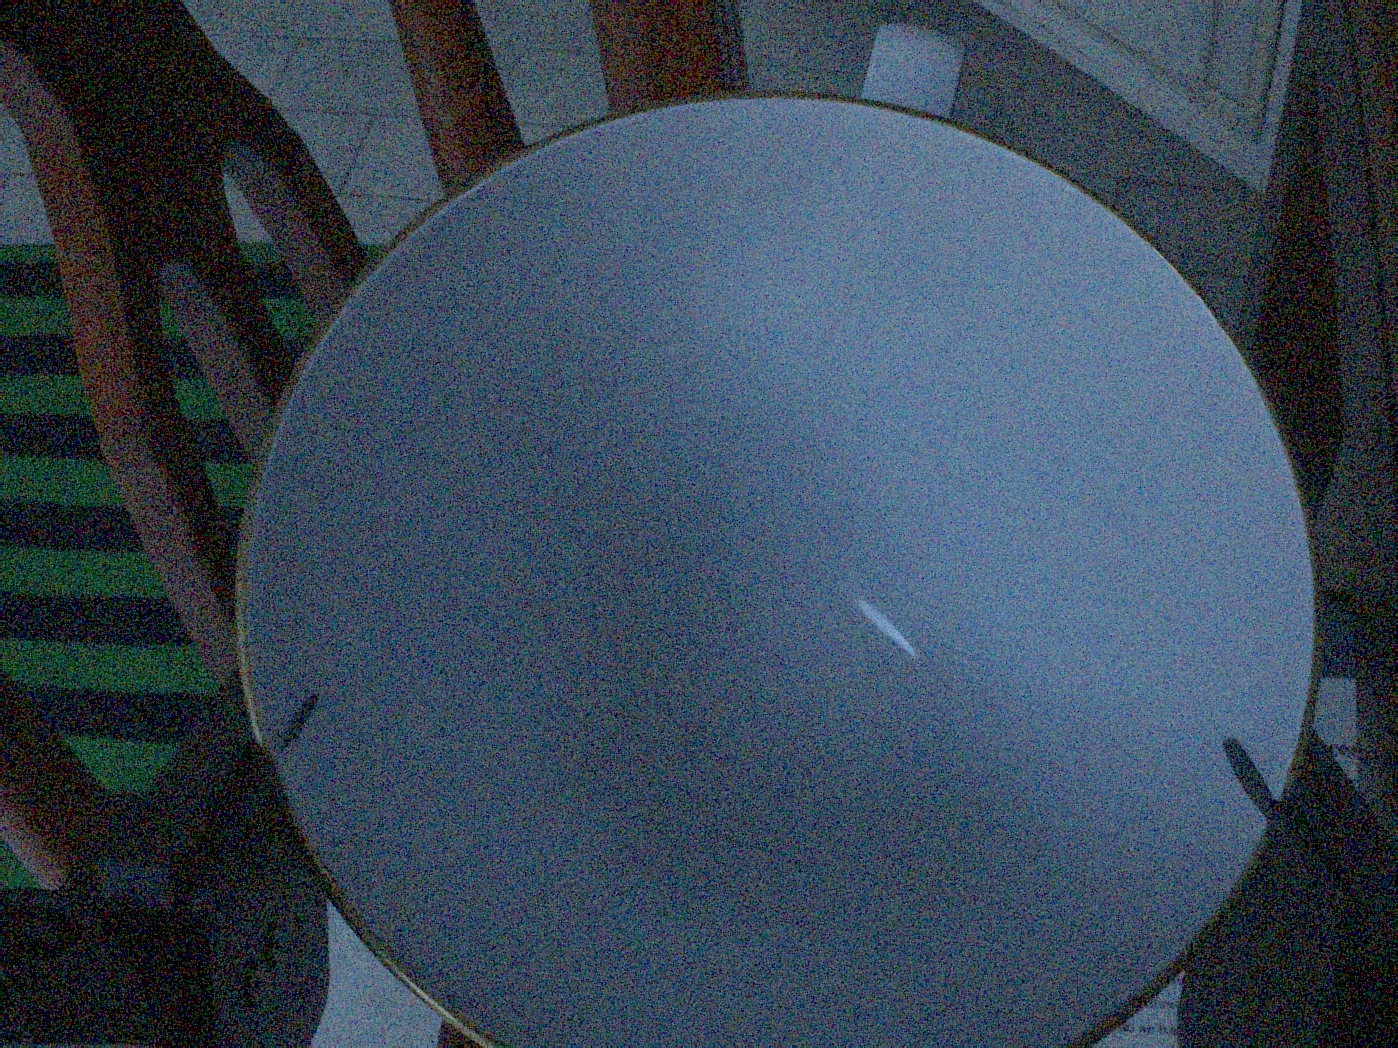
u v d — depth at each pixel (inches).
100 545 50.37
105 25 11.94
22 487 51.61
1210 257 56.18
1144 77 52.84
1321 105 22.29
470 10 16.80
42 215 59.65
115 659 47.92
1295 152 24.30
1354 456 18.43
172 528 13.20
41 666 47.75
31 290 56.94
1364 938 4.81
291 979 5.87
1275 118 49.34
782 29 63.96
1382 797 15.35
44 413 53.36
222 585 13.62
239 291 13.82
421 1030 41.47
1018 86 61.61
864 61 62.68
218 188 13.48
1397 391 13.37
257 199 14.75
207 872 4.87
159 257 12.72
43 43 11.26
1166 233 56.90
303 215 14.87
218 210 13.49
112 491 51.58
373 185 59.63
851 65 62.56
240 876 5.18
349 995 42.06
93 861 5.42
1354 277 19.29
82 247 12.20
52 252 58.11
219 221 13.51
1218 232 56.87
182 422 13.06
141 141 12.44
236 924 5.14
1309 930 5.07
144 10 12.40
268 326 14.27
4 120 63.08
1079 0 52.19
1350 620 25.19
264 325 14.21
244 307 13.90
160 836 4.91
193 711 46.85
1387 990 4.75
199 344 13.96
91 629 48.54
